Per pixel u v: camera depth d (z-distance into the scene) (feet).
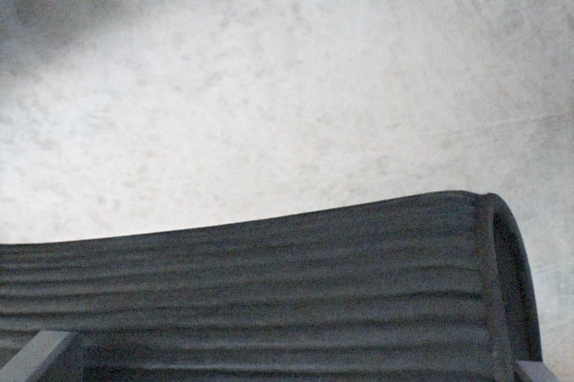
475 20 0.858
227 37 0.842
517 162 1.005
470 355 0.396
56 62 0.842
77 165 0.938
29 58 0.835
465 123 0.954
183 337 0.465
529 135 0.977
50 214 0.986
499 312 0.397
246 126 0.924
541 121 0.964
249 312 0.451
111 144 0.922
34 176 0.943
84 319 0.496
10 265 0.543
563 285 1.183
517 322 0.566
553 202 1.061
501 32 0.872
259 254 0.468
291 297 0.443
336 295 0.432
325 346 0.428
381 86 0.905
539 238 1.107
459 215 0.437
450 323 0.403
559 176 1.029
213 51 0.852
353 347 0.422
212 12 0.820
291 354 0.434
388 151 0.972
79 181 0.955
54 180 0.950
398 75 0.897
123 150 0.930
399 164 0.988
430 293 0.413
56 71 0.849
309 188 1.000
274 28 0.840
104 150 0.927
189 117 0.907
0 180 0.942
